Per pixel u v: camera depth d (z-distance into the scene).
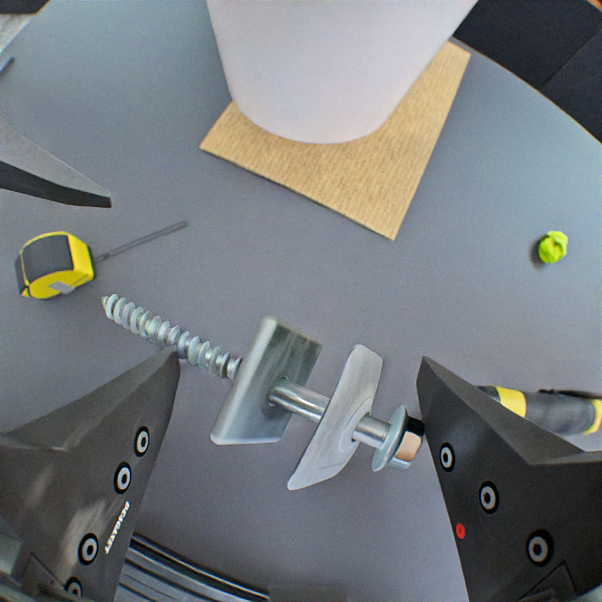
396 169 0.425
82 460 0.062
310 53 0.253
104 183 0.399
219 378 0.385
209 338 0.389
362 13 0.200
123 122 0.410
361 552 0.372
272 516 0.370
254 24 0.235
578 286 0.437
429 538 0.380
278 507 0.372
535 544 0.052
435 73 0.453
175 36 0.432
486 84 0.465
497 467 0.071
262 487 0.374
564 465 0.051
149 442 0.092
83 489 0.061
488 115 0.456
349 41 0.233
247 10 0.221
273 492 0.374
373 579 0.368
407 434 0.099
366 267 0.412
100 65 0.418
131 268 0.390
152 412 0.093
